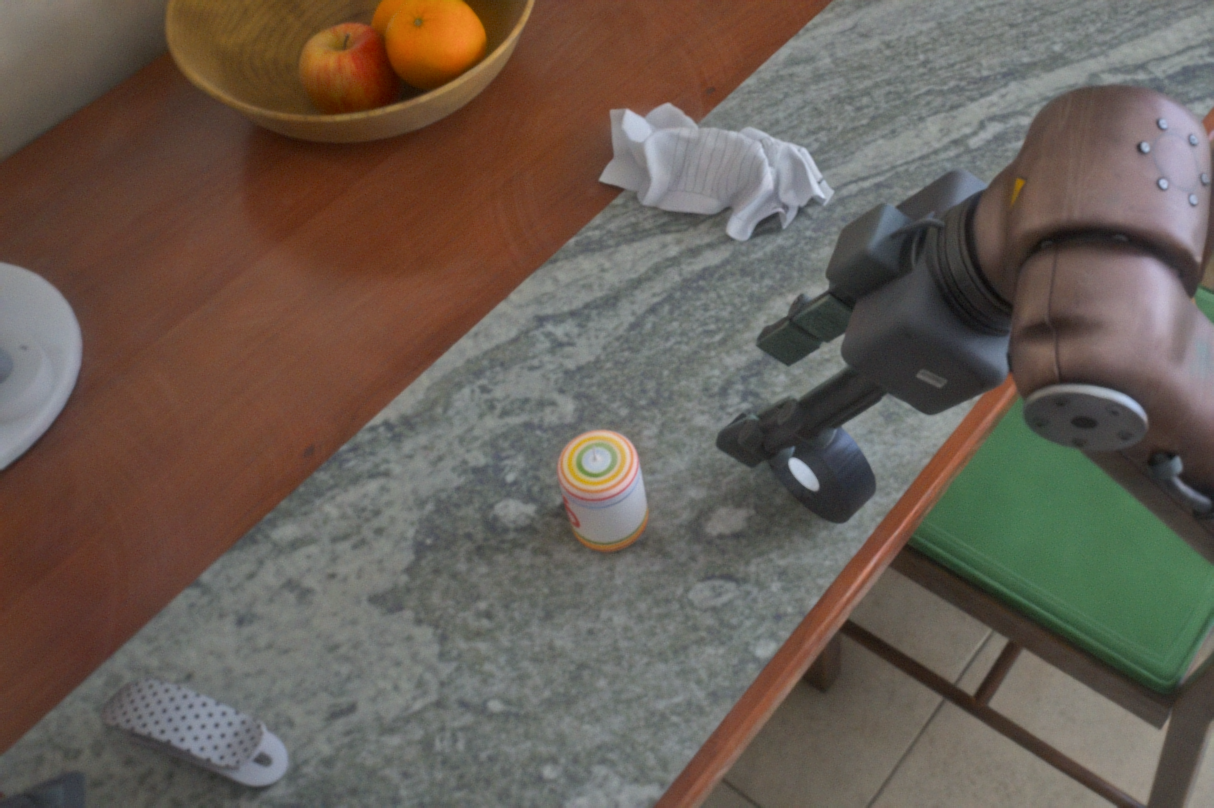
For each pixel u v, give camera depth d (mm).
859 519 1014
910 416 1067
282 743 911
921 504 1026
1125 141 584
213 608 965
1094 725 1705
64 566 984
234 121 1240
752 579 985
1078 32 1324
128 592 973
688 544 1000
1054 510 1354
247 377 1080
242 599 970
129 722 875
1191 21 1336
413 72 1148
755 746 1682
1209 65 1301
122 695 895
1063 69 1294
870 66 1292
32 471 1028
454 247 1160
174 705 879
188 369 1084
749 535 1005
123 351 1093
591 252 1157
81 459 1035
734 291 1135
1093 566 1318
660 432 1055
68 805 700
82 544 994
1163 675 1262
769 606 973
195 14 1208
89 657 945
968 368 658
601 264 1150
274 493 1021
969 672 1742
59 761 901
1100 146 584
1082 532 1339
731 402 1072
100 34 1257
